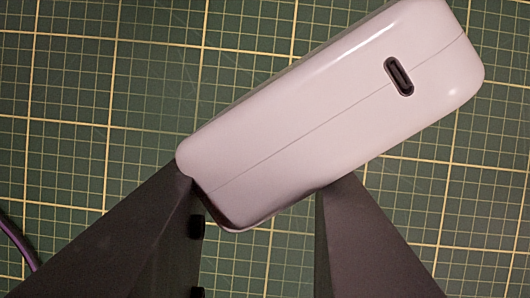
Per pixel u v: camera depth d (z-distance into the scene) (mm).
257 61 361
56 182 371
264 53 360
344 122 136
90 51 360
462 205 372
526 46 359
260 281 378
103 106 365
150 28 359
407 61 130
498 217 373
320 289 128
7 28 359
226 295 379
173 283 127
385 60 131
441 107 131
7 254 377
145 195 135
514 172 369
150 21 358
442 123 365
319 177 140
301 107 137
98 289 91
